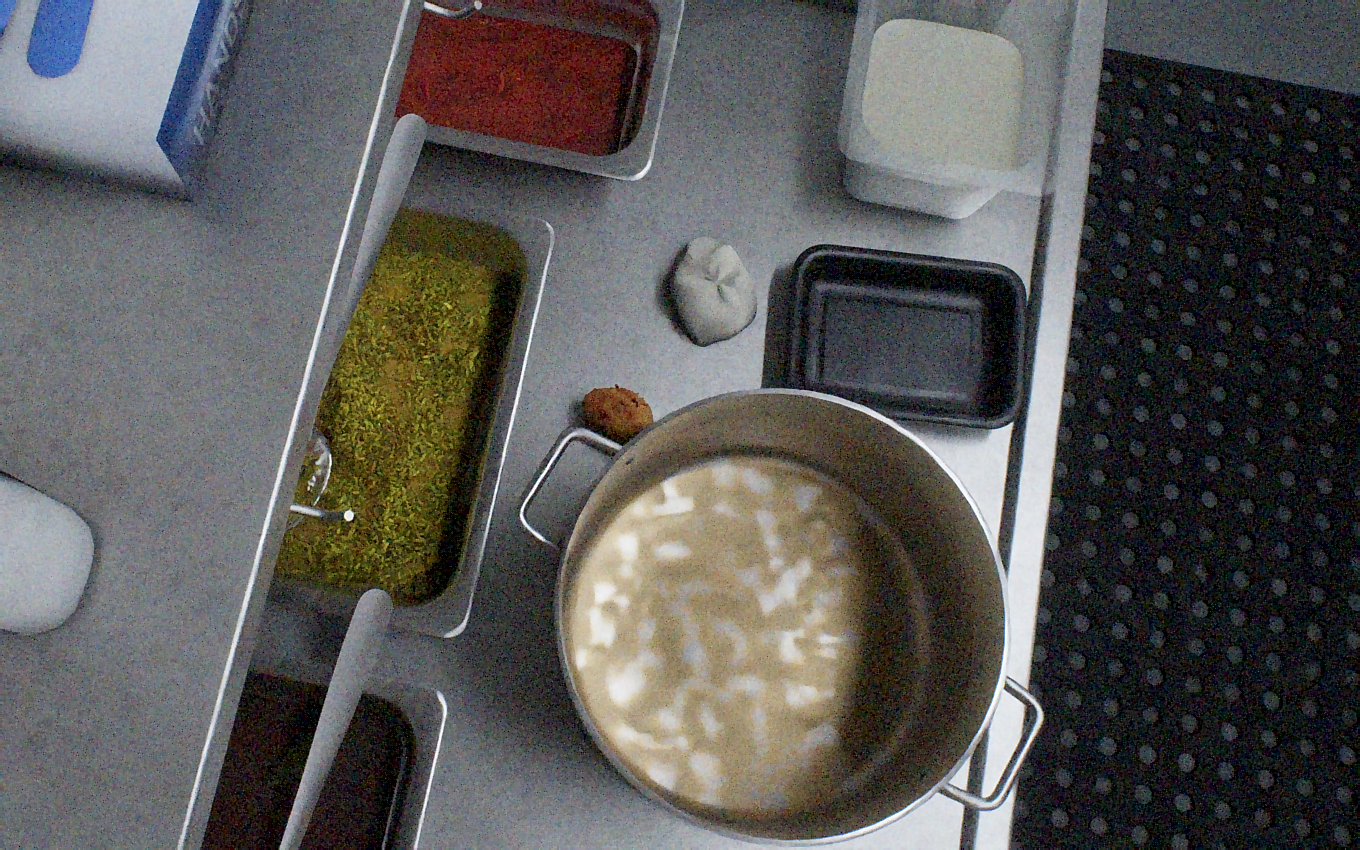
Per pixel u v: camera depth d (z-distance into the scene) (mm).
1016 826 1971
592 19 1299
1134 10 2331
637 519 1186
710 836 1122
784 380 1189
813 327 1236
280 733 1133
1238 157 2260
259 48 691
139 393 643
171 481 632
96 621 615
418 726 1079
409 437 1200
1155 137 2260
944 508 1045
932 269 1223
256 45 691
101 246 662
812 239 1261
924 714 1120
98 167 650
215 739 607
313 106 683
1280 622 2062
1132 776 1992
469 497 1179
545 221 1194
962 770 1139
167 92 608
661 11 1249
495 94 1284
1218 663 2036
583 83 1293
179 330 651
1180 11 2332
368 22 696
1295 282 2196
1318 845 1970
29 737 601
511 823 1123
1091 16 1305
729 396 1015
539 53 1301
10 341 649
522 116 1284
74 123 603
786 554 1180
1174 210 2225
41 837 591
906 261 1216
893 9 1304
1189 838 1970
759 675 1153
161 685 608
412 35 721
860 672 1155
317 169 674
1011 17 1324
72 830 591
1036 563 1167
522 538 1184
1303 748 2014
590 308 1240
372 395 1208
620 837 1121
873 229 1264
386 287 1238
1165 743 2005
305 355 649
